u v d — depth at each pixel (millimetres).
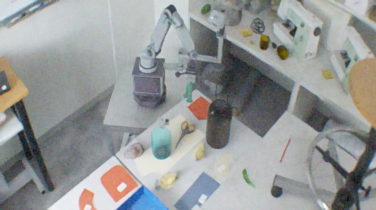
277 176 1388
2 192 2351
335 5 2446
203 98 2207
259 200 1420
